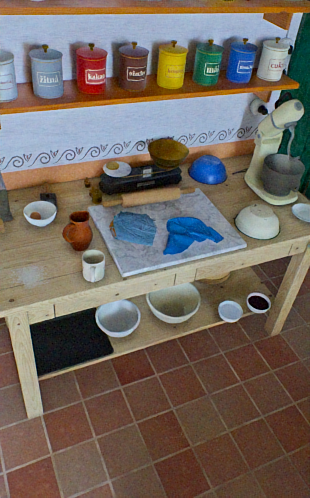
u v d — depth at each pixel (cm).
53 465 185.4
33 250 166.3
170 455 193.3
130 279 160.0
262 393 220.9
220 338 244.3
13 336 158.5
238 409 213.0
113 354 206.9
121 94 167.6
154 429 201.3
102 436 196.7
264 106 217.0
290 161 209.4
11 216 177.3
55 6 136.2
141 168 206.2
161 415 206.8
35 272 157.8
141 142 207.2
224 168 216.0
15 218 179.5
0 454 186.6
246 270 259.9
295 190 198.1
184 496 181.1
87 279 156.5
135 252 168.2
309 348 245.2
